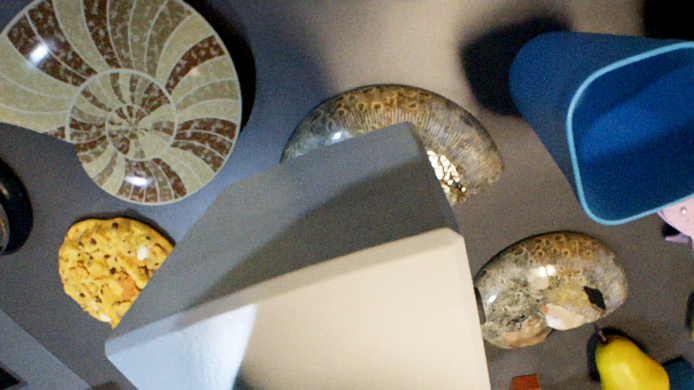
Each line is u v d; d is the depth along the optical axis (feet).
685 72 0.343
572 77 0.347
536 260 0.834
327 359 0.165
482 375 0.177
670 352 1.207
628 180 0.478
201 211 0.735
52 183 0.623
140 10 0.388
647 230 0.823
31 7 0.326
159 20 0.407
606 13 0.467
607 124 0.537
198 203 0.720
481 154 0.631
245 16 0.466
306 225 0.168
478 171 0.645
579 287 0.864
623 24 0.477
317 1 0.461
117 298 0.825
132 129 0.515
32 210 0.657
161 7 0.394
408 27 0.502
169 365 0.165
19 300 0.835
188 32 0.433
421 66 0.553
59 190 0.638
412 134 0.230
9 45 0.349
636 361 1.043
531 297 0.896
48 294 0.838
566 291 0.874
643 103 0.459
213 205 0.263
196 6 0.440
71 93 0.439
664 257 0.887
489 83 0.577
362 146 0.243
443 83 0.577
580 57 0.356
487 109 0.615
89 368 1.075
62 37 0.374
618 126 0.519
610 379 1.097
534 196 0.759
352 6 0.471
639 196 0.457
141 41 0.421
